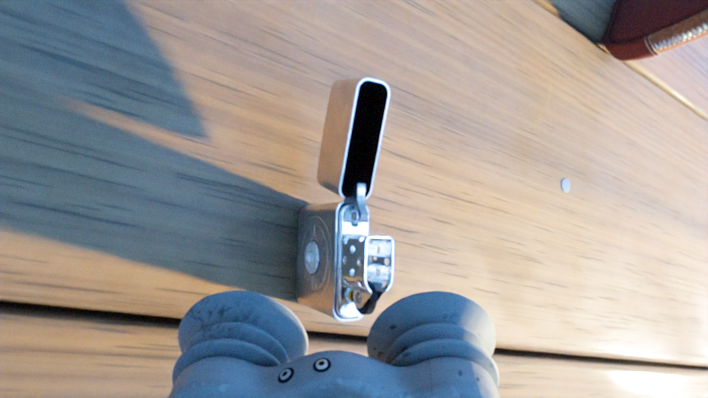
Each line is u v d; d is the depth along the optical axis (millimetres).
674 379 304
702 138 345
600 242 268
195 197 150
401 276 192
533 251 236
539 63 247
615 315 272
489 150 223
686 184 328
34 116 128
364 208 136
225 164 156
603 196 272
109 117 138
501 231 225
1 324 122
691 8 233
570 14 266
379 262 133
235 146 158
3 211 124
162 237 144
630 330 280
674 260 313
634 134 294
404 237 194
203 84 153
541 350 238
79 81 134
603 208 271
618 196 280
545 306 239
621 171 284
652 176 303
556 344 242
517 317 227
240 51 161
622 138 286
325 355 86
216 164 154
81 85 135
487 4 228
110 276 136
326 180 146
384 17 194
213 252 152
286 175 167
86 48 136
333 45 180
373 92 145
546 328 239
